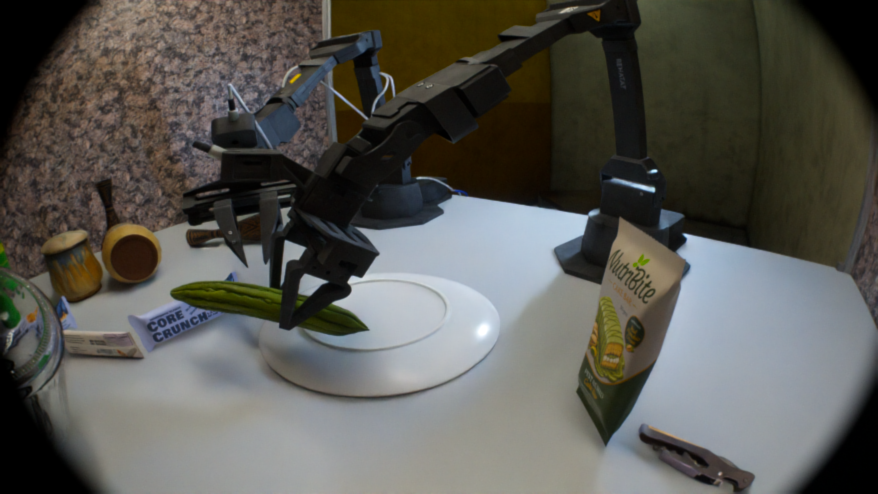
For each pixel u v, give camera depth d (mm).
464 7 2235
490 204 925
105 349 343
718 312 430
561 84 3453
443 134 347
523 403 321
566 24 355
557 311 468
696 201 3160
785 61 1371
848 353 288
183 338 411
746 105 2518
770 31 1598
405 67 2012
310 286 550
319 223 291
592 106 3381
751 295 460
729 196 2946
